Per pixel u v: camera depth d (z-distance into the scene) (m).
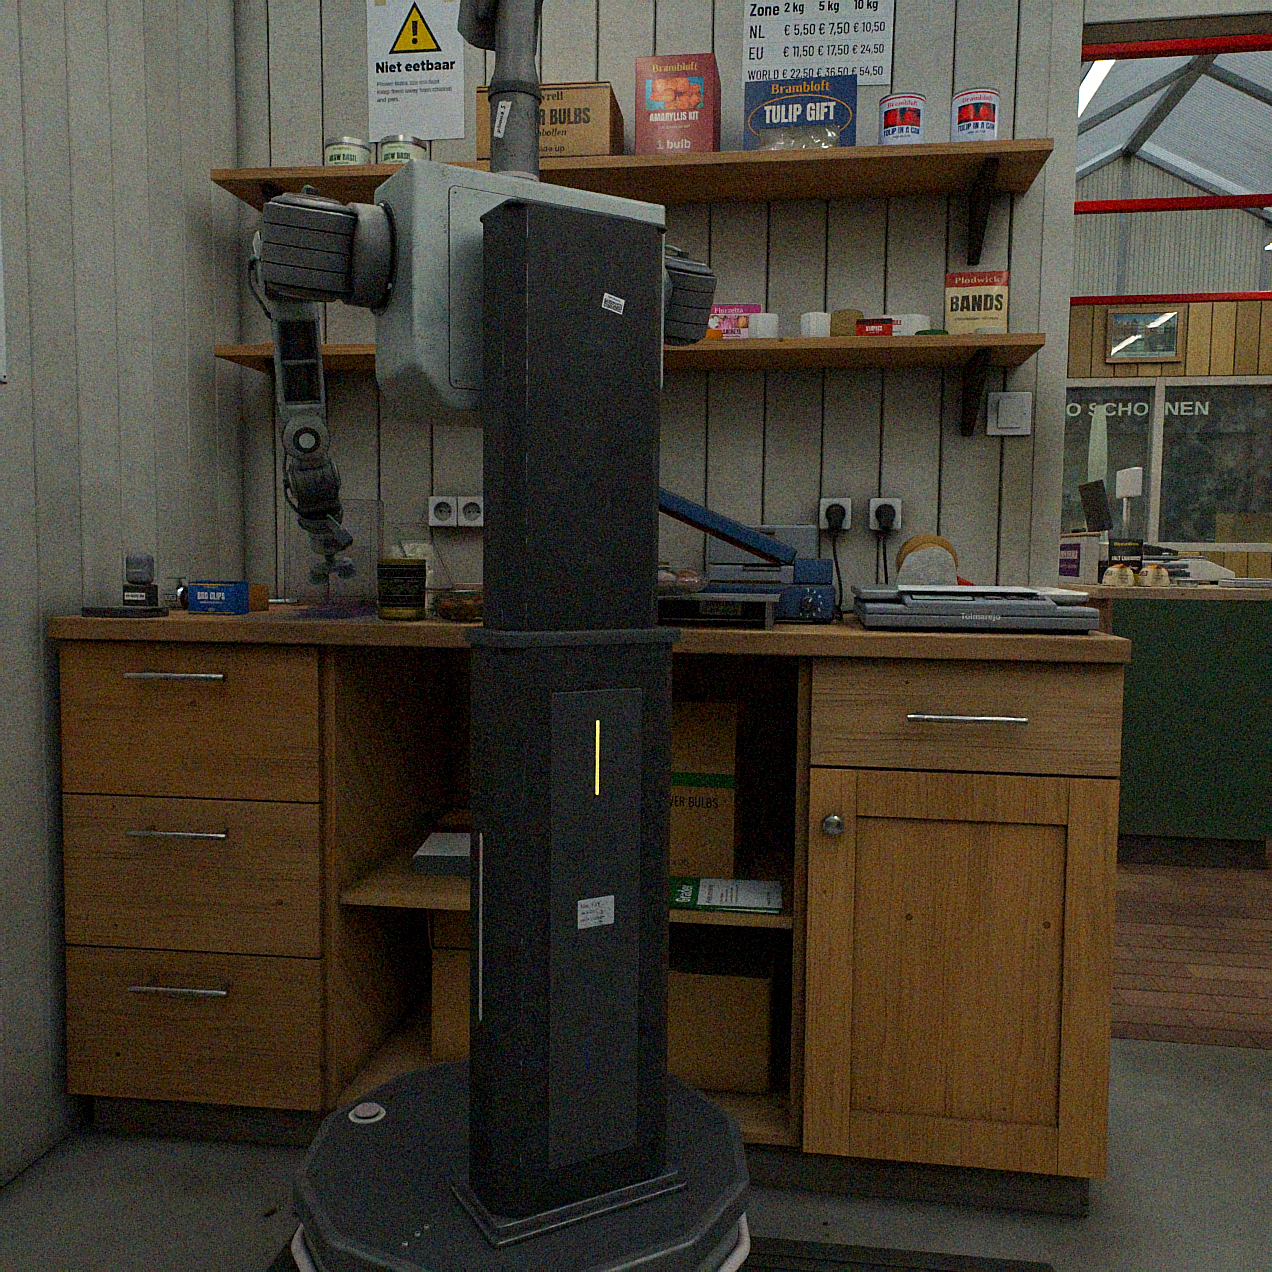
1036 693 1.701
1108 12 2.265
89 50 2.010
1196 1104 2.176
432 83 2.461
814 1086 1.788
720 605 1.931
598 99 2.199
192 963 1.921
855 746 1.744
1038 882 1.727
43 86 1.893
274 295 1.640
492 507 1.269
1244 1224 1.792
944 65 2.316
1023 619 1.729
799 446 2.407
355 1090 1.953
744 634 1.729
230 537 2.526
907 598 1.777
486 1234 1.270
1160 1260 1.697
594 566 1.285
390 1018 2.170
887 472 2.385
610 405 1.282
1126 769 3.840
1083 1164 1.739
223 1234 1.730
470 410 1.328
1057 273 2.310
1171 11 2.250
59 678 1.956
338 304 2.525
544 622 1.259
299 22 2.494
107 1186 1.858
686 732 2.027
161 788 1.908
